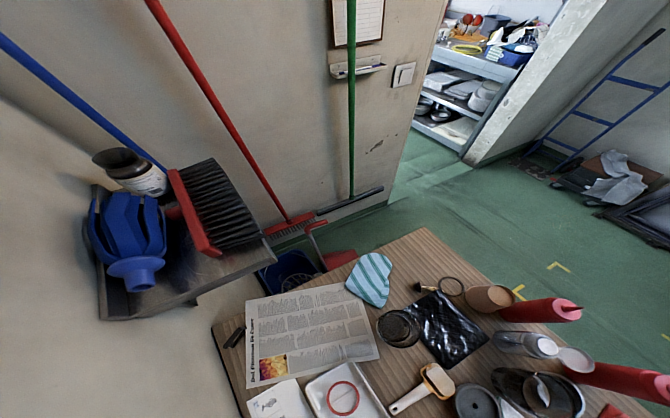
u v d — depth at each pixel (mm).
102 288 342
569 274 1448
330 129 879
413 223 1717
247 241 419
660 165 1645
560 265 1487
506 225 1695
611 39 1315
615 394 451
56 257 318
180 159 695
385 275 601
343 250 1578
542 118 1859
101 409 252
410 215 1766
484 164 2135
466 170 2090
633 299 1346
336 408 441
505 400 447
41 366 231
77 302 304
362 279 603
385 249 664
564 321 405
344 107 823
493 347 504
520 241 1606
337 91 754
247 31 516
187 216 408
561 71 1353
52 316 268
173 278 384
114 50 445
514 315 499
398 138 1142
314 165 1013
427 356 495
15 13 362
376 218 1752
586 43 1225
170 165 696
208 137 679
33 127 444
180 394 354
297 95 700
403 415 435
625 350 1184
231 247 421
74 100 434
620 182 1516
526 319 473
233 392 468
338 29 590
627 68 1512
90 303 319
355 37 581
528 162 2144
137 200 418
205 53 513
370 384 466
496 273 1458
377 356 495
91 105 496
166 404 323
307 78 671
